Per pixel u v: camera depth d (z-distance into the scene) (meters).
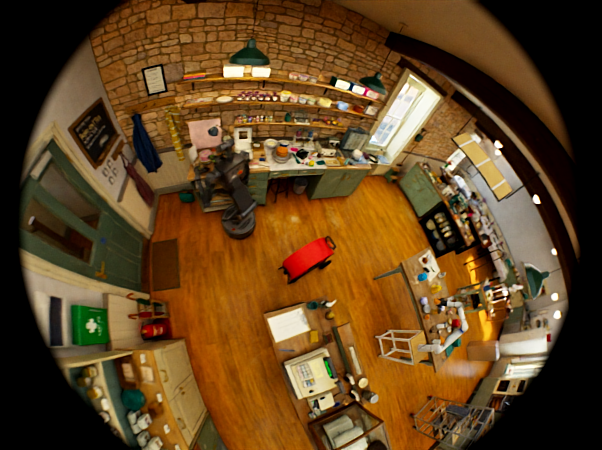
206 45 0.954
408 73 1.620
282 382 1.552
